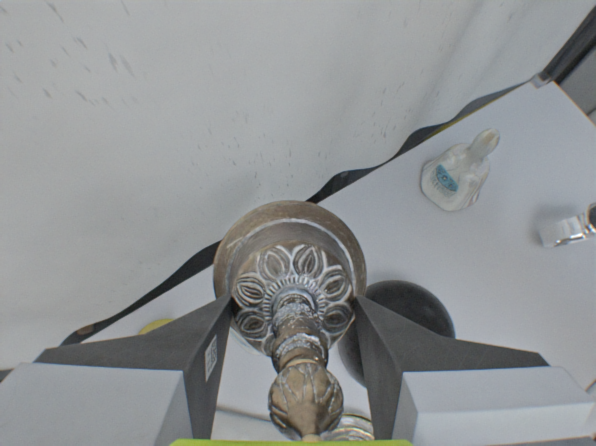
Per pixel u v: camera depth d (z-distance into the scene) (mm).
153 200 292
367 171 916
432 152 497
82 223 247
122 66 171
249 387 405
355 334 366
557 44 464
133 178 251
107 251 299
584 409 66
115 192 250
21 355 365
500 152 497
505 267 446
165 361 80
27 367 72
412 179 484
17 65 136
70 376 71
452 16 270
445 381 73
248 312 127
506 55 439
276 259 127
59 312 345
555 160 493
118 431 59
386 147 449
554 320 425
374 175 486
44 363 77
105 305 391
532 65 496
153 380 71
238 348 419
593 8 409
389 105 365
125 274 357
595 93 1048
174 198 309
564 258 449
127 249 321
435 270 446
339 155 437
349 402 400
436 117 492
